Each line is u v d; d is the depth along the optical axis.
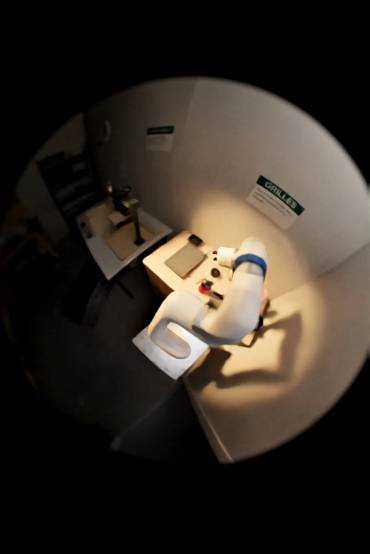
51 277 1.066
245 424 0.146
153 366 1.021
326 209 0.210
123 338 1.108
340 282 0.226
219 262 0.391
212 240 0.859
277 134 0.141
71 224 1.412
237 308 0.157
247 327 0.146
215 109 0.156
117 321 1.192
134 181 0.862
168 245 0.832
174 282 0.702
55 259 1.234
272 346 0.458
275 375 0.283
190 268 0.747
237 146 0.288
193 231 0.919
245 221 0.585
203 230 0.847
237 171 0.397
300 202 0.295
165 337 0.324
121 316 1.240
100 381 0.684
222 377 0.572
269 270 0.678
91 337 0.961
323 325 0.231
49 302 0.881
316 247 0.347
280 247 0.526
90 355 0.829
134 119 0.280
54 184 0.607
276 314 0.638
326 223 0.244
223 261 0.376
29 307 0.615
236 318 0.152
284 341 0.403
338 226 0.197
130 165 0.712
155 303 1.442
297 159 0.172
